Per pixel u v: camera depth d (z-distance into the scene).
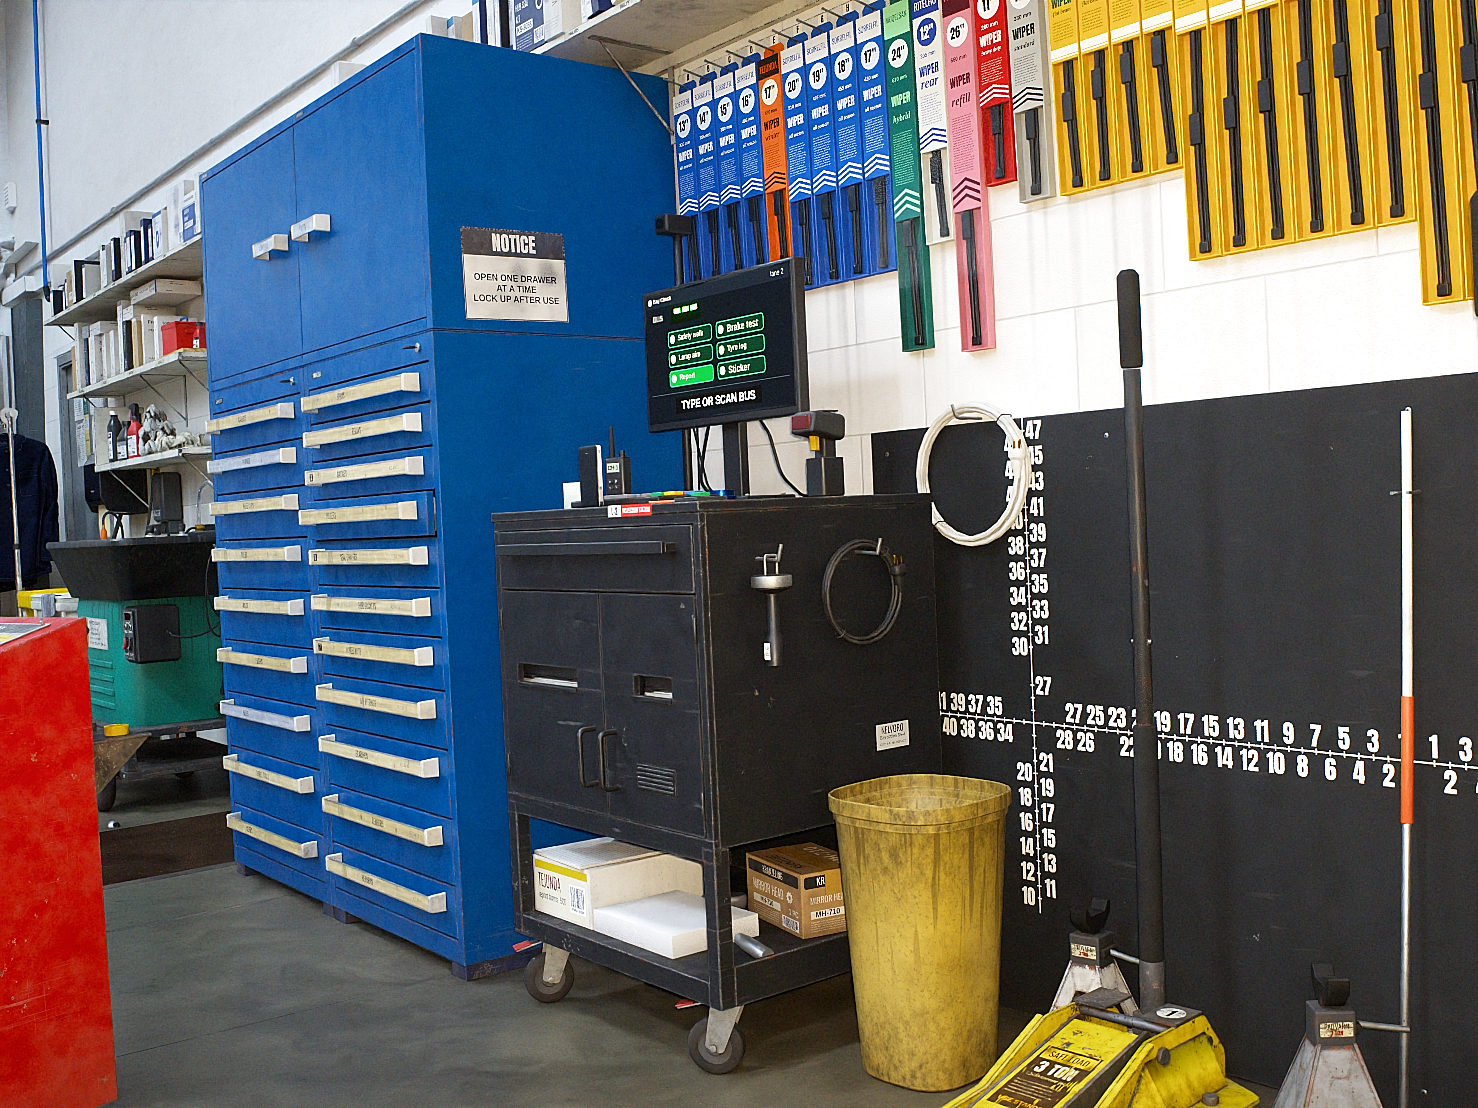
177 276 6.473
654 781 2.712
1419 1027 2.286
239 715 4.276
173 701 5.746
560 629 2.954
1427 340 2.238
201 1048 2.939
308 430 3.861
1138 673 2.397
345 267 3.631
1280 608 2.448
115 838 5.048
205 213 4.415
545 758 3.027
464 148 3.331
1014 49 2.808
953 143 2.946
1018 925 2.939
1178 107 2.536
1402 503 2.249
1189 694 2.597
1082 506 2.763
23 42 8.925
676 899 3.048
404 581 3.455
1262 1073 2.514
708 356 3.135
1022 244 2.859
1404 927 2.237
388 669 3.550
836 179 3.226
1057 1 2.719
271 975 3.422
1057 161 2.781
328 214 3.698
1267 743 2.479
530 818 3.429
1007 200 2.883
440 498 3.289
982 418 2.965
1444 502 2.218
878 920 2.585
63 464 8.594
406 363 3.390
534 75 3.450
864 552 2.791
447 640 3.297
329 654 3.724
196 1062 2.860
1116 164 2.647
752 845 3.446
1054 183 2.781
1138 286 2.377
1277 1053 2.489
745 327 3.032
